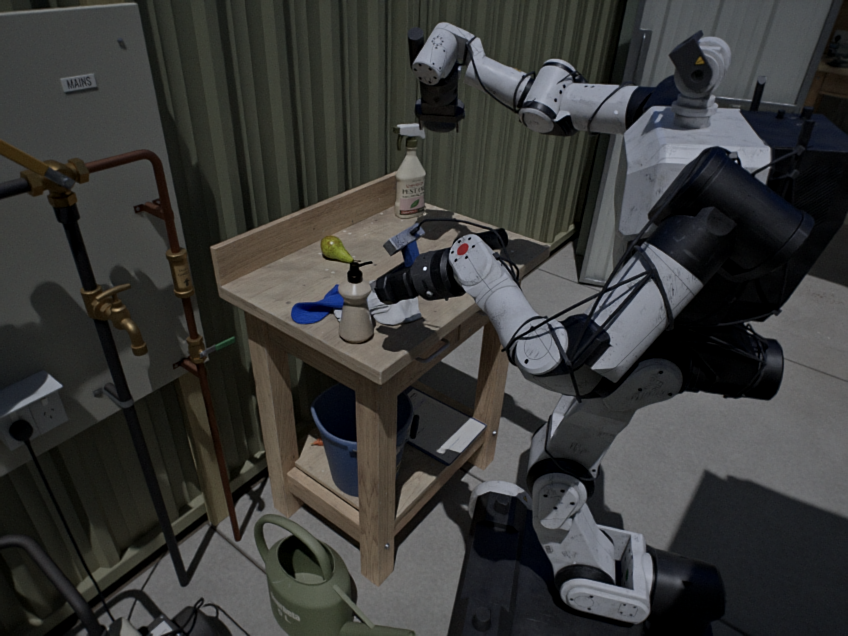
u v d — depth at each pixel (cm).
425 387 215.8
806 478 212.9
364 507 156.4
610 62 316.9
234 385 180.6
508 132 258.9
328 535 186.0
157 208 123.5
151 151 114.4
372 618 164.4
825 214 82.1
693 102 85.2
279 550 164.9
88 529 154.9
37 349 118.8
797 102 248.0
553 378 77.9
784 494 206.5
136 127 118.3
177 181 139.8
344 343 125.3
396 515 166.9
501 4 219.4
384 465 145.9
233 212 153.4
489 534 166.1
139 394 142.9
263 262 150.5
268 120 154.4
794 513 199.8
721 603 137.0
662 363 103.4
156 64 125.6
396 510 168.3
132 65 113.3
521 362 78.7
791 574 180.5
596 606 140.8
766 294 90.3
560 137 305.2
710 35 248.1
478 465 210.7
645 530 192.0
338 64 163.2
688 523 194.8
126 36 110.4
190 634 136.9
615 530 151.4
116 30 108.6
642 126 94.5
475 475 208.7
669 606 138.6
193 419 162.6
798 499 204.8
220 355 171.5
